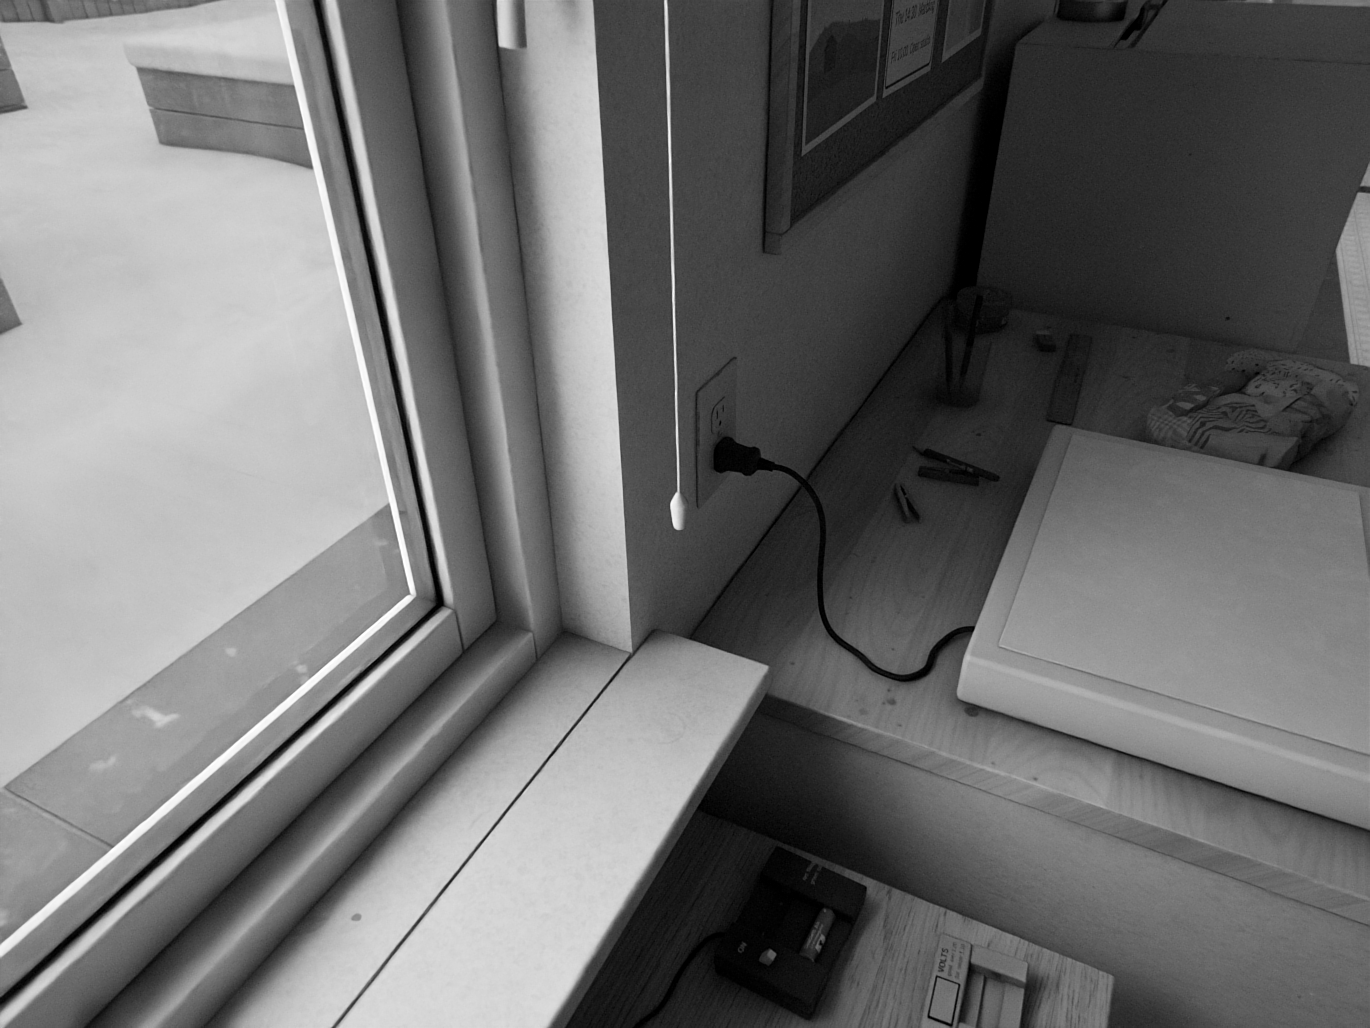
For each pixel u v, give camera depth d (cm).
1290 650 85.5
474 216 63.1
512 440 73.0
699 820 95.6
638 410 75.2
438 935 63.6
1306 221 144.1
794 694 90.3
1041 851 85.8
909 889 96.7
